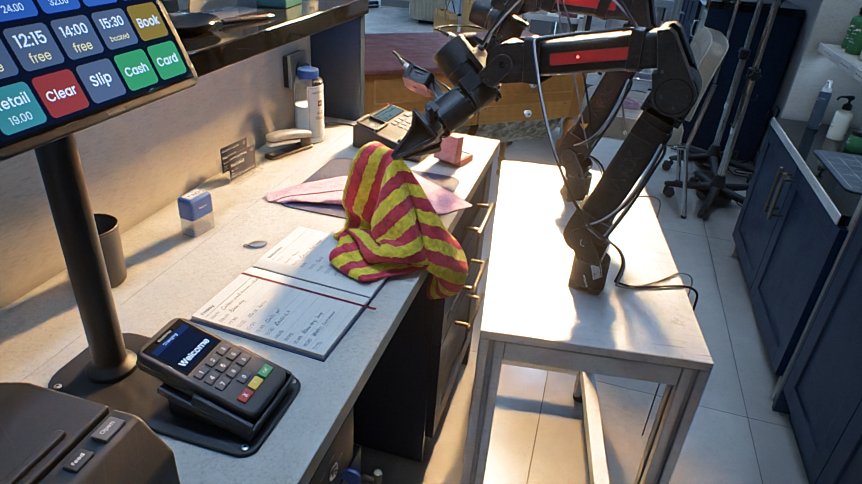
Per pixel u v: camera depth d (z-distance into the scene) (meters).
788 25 3.326
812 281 1.692
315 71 1.415
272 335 0.826
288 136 1.388
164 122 1.105
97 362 0.730
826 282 1.658
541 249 1.145
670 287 1.055
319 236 1.071
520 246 1.150
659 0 4.748
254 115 1.394
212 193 1.214
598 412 1.601
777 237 2.051
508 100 2.449
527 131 2.625
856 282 1.478
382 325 0.873
